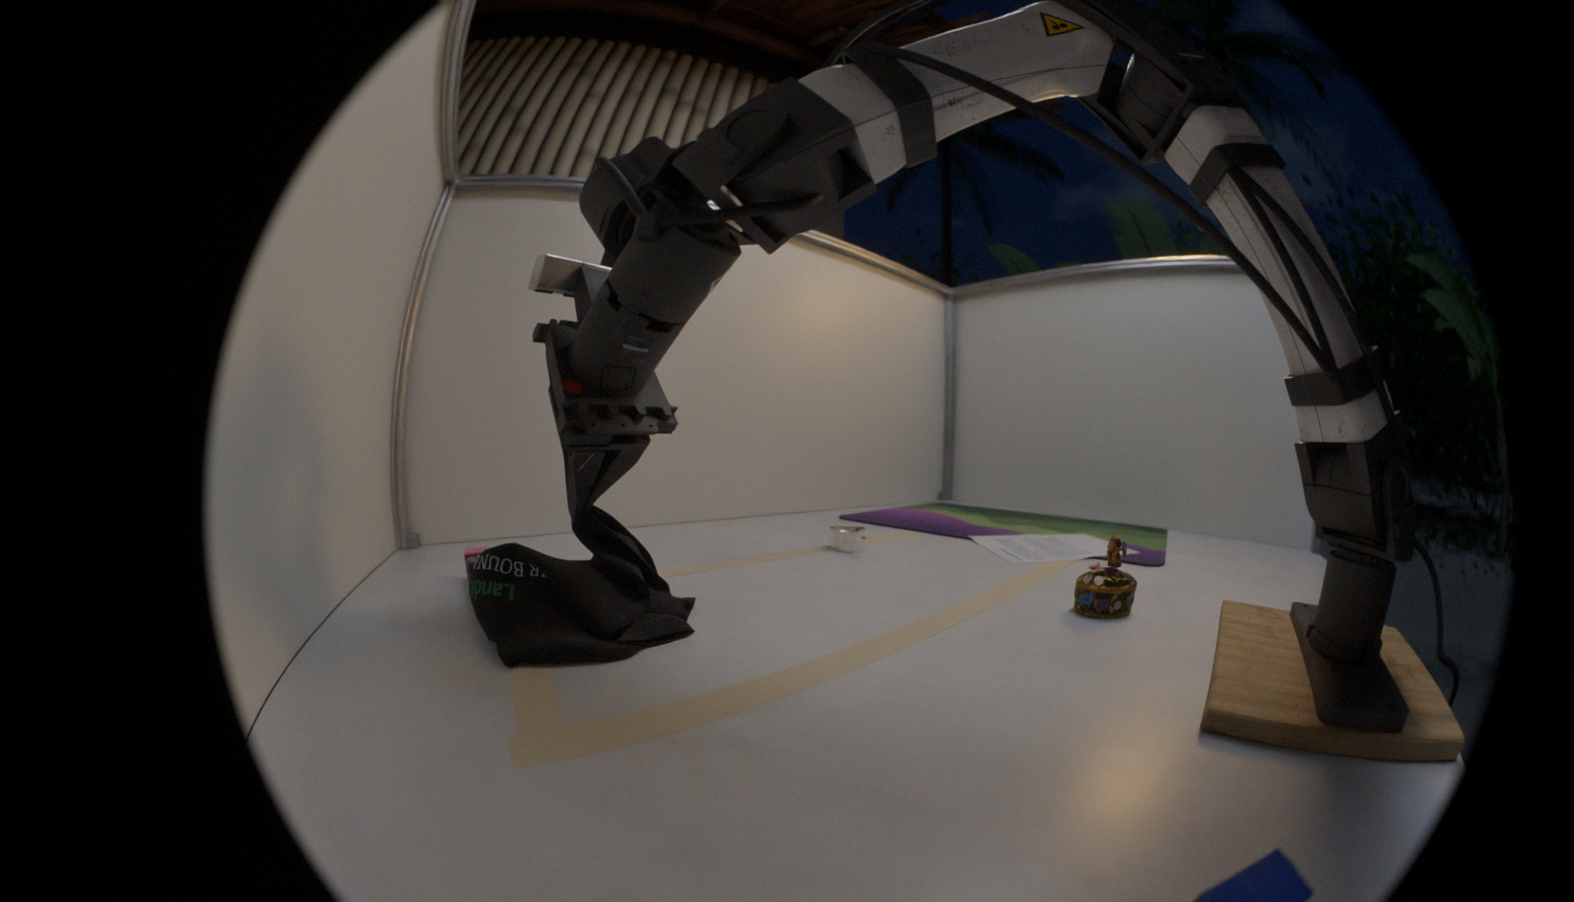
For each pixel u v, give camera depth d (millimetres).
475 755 106
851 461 926
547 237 449
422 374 357
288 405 75
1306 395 139
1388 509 94
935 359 1077
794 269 768
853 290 873
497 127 354
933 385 1081
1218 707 141
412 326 317
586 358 198
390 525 324
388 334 262
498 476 472
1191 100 95
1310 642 153
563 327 213
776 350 771
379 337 236
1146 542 591
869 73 128
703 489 710
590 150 520
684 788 129
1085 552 525
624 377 213
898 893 89
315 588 118
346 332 151
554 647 198
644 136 595
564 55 360
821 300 822
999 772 146
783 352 782
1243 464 607
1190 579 395
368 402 237
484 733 122
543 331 203
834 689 216
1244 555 492
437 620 207
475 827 71
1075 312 845
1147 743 147
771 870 97
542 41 293
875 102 134
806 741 170
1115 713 177
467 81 224
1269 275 131
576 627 224
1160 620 291
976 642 277
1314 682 122
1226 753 122
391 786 60
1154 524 762
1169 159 150
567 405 193
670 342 219
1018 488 1003
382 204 127
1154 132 146
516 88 337
